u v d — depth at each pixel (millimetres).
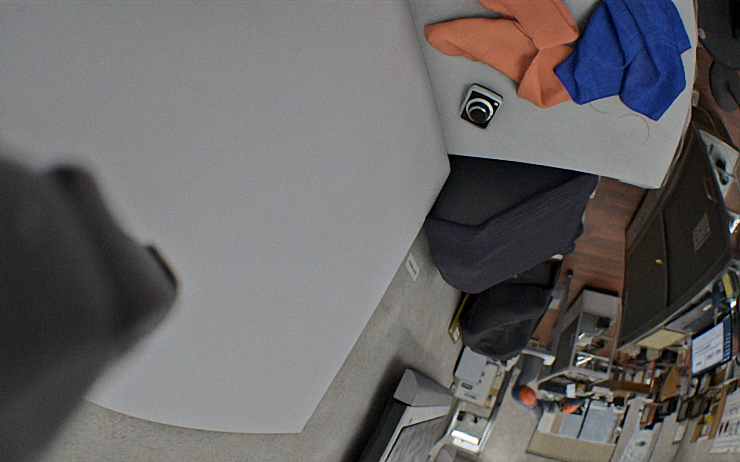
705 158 532
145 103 125
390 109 331
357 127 292
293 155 235
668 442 2059
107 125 109
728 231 371
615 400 2419
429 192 486
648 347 1014
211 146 173
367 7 246
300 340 306
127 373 143
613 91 252
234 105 177
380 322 518
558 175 462
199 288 191
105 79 97
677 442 1840
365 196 338
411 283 614
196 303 191
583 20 206
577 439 3389
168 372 175
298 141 235
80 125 93
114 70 100
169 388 176
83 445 86
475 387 1700
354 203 324
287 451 339
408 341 686
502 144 431
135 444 142
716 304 404
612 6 156
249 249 223
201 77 150
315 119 243
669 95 187
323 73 233
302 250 275
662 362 958
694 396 1031
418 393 533
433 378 1095
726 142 462
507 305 868
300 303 292
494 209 474
